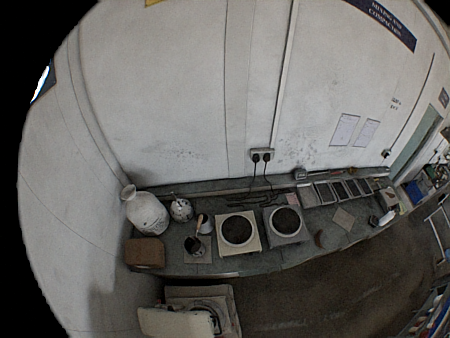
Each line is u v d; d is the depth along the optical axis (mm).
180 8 283
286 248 1050
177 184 1179
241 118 868
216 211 1179
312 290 1539
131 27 244
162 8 242
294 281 1611
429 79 591
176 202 955
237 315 1279
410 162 1955
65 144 289
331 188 1333
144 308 505
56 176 238
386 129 1126
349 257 1813
